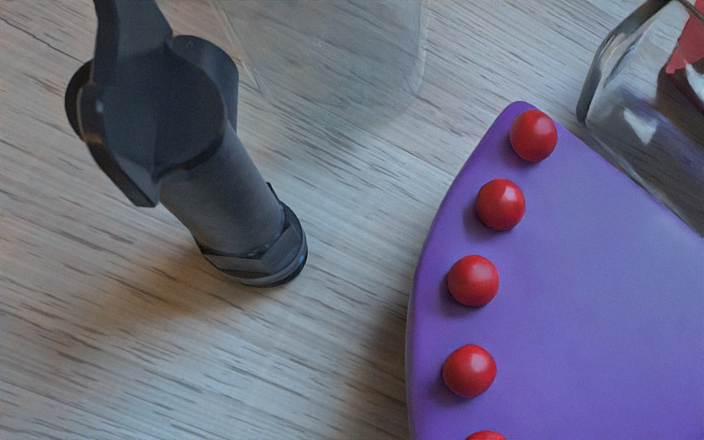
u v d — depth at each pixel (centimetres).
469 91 18.8
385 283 16.6
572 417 12.4
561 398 12.4
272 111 16.6
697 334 13.8
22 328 13.6
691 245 14.3
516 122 12.7
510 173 13.1
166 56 9.1
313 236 16.3
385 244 16.9
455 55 18.9
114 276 14.5
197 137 9.0
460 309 12.1
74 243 14.3
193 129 9.1
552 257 13.0
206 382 14.6
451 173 18.0
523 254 12.8
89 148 7.5
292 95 16.9
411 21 18.7
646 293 13.6
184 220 11.2
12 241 13.9
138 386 14.2
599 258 13.4
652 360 13.3
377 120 17.6
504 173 13.0
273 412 15.0
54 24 15.2
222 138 9.6
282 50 17.1
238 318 15.2
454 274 11.4
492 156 13.1
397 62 18.2
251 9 17.0
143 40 8.5
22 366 13.5
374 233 16.8
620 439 12.7
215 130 9.2
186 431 14.3
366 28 18.1
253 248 13.0
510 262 12.7
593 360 12.8
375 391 15.9
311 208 16.4
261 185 11.9
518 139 12.7
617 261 13.6
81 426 13.6
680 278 14.1
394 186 17.3
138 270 14.7
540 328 12.6
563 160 13.6
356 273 16.4
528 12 20.2
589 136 20.0
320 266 16.1
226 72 11.1
